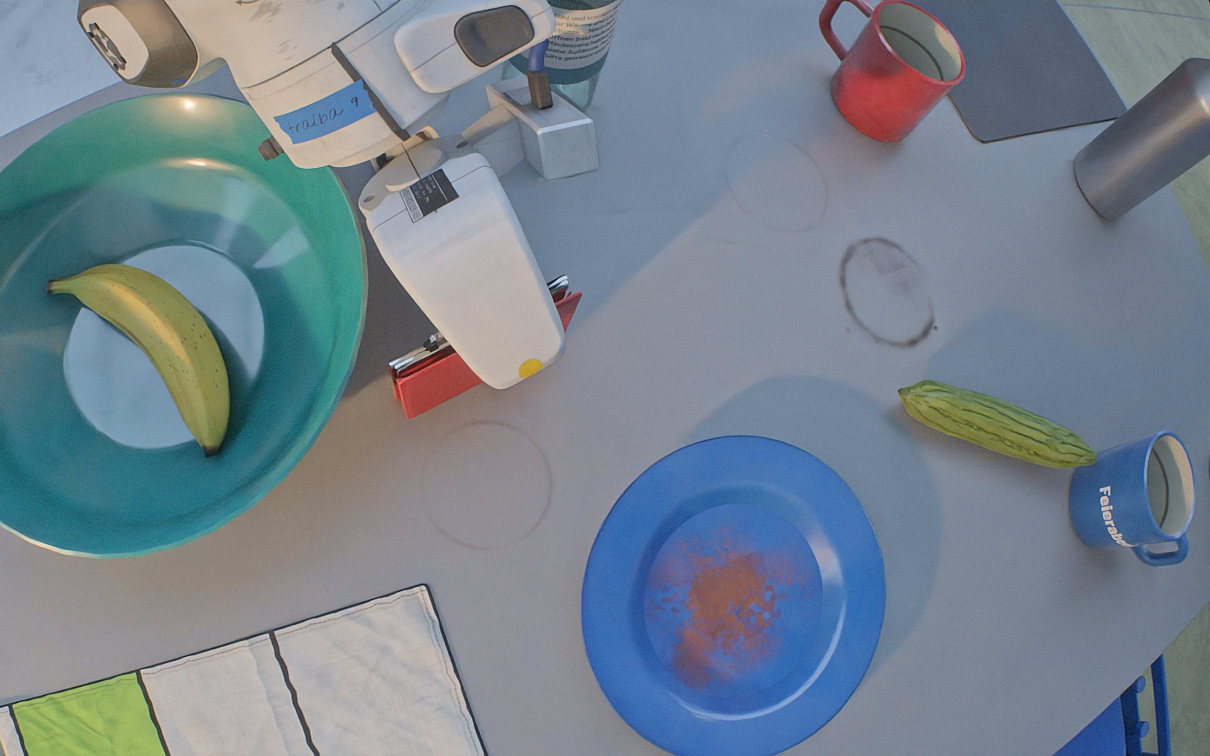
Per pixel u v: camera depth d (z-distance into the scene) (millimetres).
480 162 308
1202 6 1595
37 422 449
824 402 476
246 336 477
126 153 456
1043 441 434
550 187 505
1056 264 501
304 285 462
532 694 441
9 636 445
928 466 467
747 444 451
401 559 457
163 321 439
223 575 455
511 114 339
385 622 449
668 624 444
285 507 463
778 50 534
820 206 505
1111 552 452
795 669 436
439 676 443
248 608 451
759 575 450
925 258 498
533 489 465
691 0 542
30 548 456
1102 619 442
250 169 461
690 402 476
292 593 453
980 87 532
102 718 435
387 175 367
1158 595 443
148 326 443
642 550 443
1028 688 434
